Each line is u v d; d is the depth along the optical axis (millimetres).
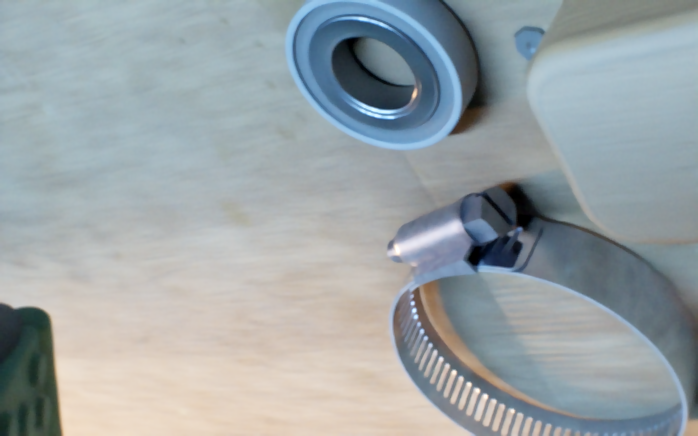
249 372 299
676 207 145
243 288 274
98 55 239
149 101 242
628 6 136
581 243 209
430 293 245
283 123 229
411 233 218
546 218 215
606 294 204
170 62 231
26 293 324
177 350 308
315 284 260
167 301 293
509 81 196
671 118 136
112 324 314
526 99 197
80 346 331
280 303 271
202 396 319
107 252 290
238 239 261
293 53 203
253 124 233
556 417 252
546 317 234
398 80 207
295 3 206
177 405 329
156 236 275
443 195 223
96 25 233
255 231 257
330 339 273
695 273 207
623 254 209
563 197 209
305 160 233
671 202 145
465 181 217
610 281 205
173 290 288
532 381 250
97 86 246
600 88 138
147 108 244
